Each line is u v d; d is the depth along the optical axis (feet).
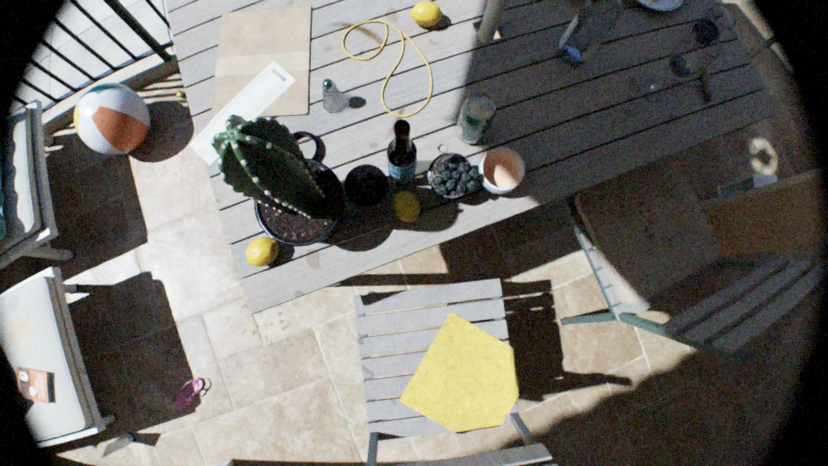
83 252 4.801
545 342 4.802
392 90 2.588
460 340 3.311
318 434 4.609
